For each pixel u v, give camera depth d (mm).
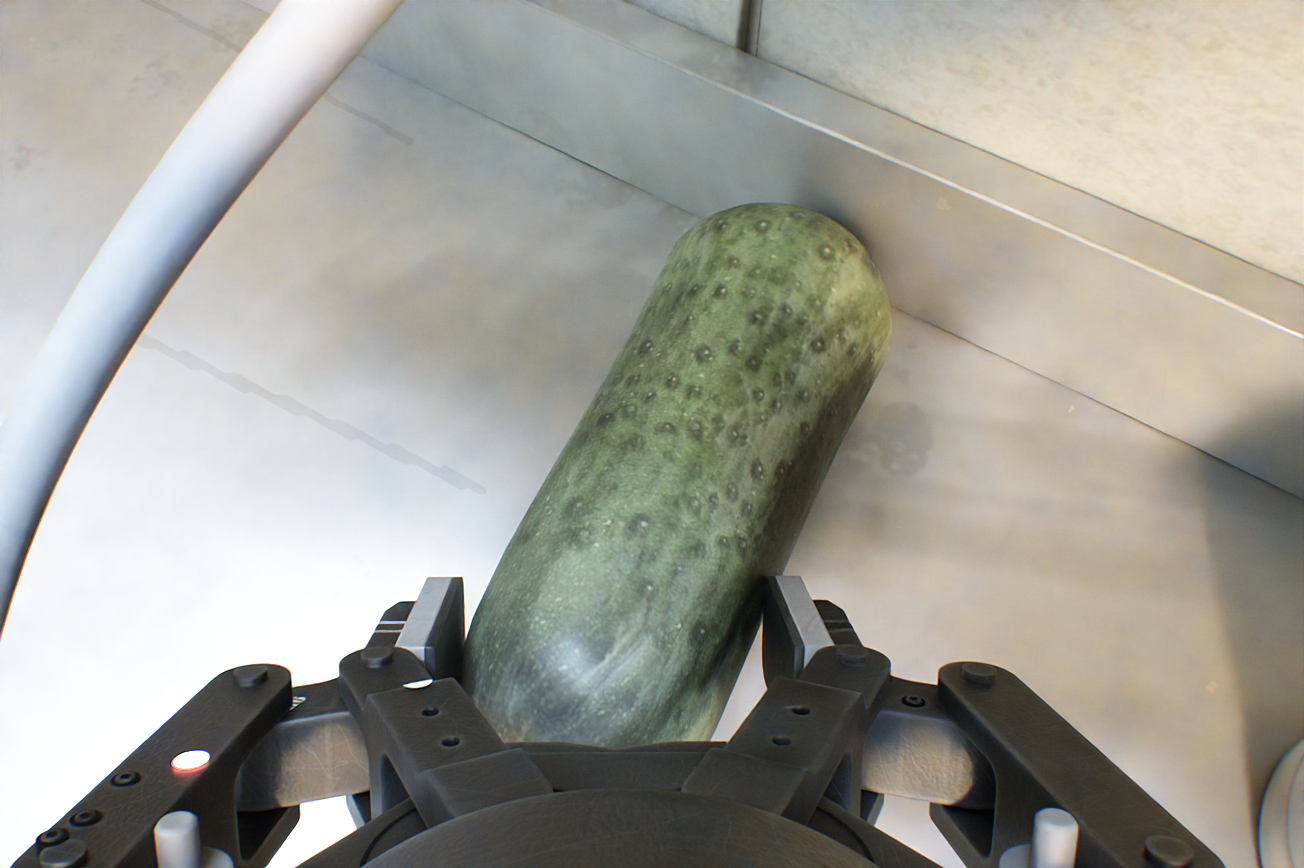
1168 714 236
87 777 235
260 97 65
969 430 270
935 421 271
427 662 183
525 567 207
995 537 256
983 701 162
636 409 220
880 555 255
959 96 241
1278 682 239
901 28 235
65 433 75
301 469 269
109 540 262
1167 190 230
